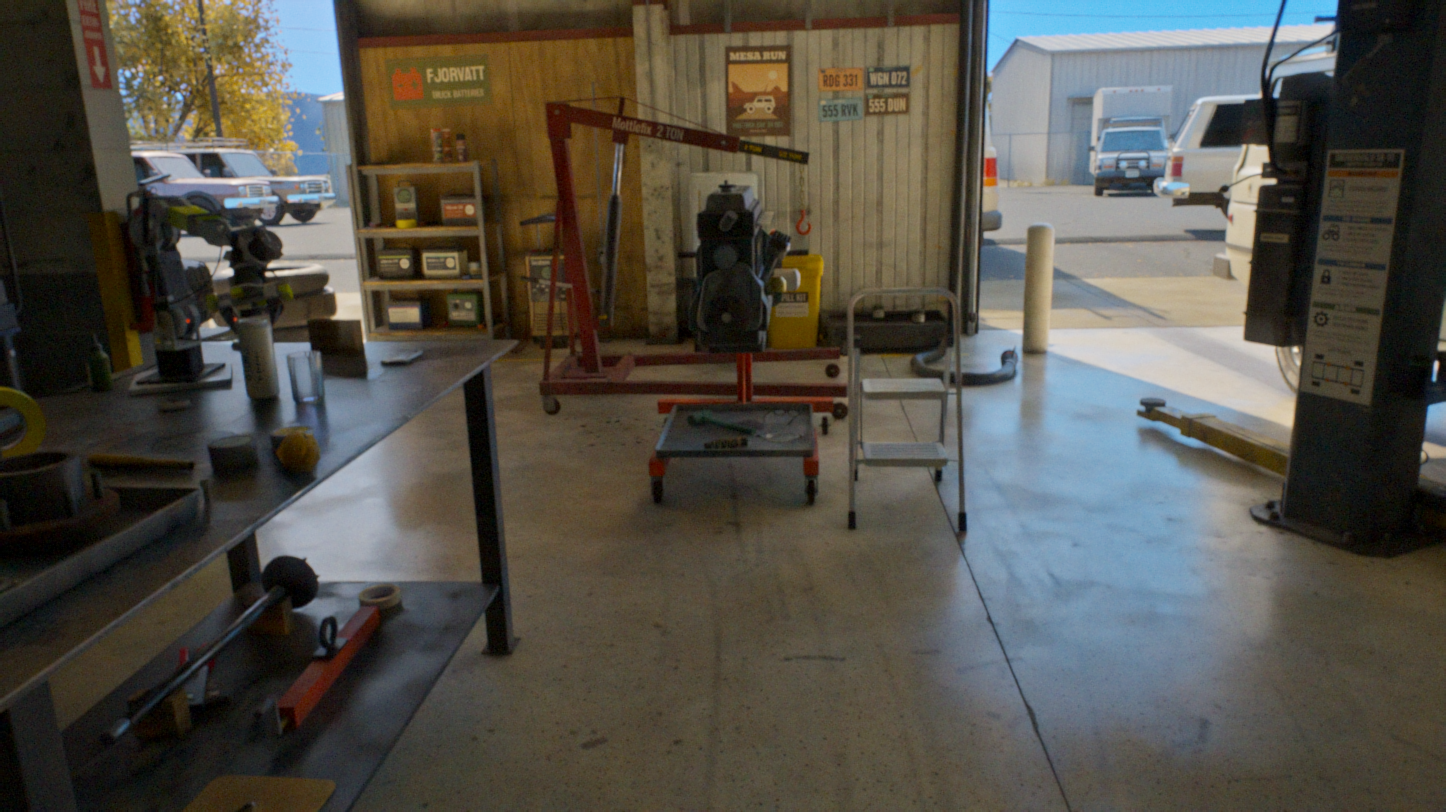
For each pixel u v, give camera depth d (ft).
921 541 11.244
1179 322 23.907
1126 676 8.301
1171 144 46.016
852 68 22.073
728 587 10.216
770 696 8.164
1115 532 11.331
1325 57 16.350
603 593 10.166
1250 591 9.771
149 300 11.130
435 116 23.054
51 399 7.008
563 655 8.934
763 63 22.194
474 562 11.042
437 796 7.016
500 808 6.866
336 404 6.613
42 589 3.673
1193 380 18.226
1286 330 11.174
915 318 21.523
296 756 6.388
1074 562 10.563
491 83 22.772
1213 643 8.795
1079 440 14.820
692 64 22.326
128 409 6.651
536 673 8.639
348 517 12.553
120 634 9.596
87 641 3.417
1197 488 12.659
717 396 18.122
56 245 10.936
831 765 7.230
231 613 8.449
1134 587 9.934
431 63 22.759
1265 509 11.742
